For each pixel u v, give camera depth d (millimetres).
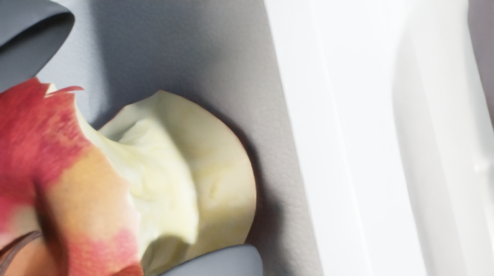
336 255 86
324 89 86
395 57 123
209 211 126
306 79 88
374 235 89
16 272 99
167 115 137
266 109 144
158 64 159
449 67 120
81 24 171
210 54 151
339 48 95
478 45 108
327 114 86
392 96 120
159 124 134
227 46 149
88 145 88
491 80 103
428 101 122
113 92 166
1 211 99
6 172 89
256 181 146
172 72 157
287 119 141
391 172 106
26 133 90
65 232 87
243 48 147
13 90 100
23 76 121
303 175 88
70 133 89
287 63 89
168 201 114
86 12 170
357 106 96
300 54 88
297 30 88
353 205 85
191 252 128
